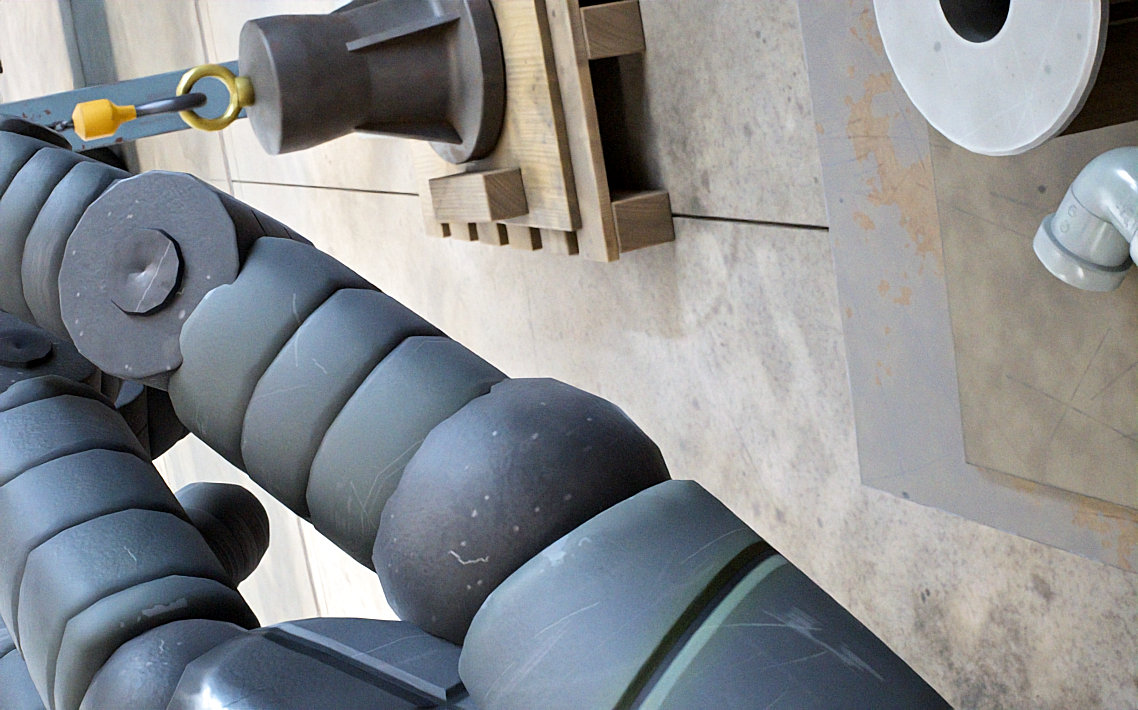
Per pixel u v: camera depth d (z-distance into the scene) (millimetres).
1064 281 709
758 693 94
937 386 900
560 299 2898
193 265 118
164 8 5438
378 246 3812
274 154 2546
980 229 819
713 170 2287
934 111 600
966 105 581
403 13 2545
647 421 2687
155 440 185
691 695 94
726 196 2271
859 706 95
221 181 5216
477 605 105
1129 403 745
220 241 118
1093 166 686
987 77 566
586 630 98
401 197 3573
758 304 2262
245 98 2510
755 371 2315
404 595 108
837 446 2158
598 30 2340
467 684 103
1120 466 761
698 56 2246
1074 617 1771
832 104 928
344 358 113
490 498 105
